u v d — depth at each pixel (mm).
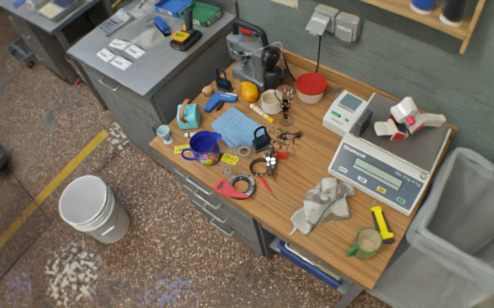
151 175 2256
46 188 2311
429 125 1090
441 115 1096
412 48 1087
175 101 1511
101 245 2025
